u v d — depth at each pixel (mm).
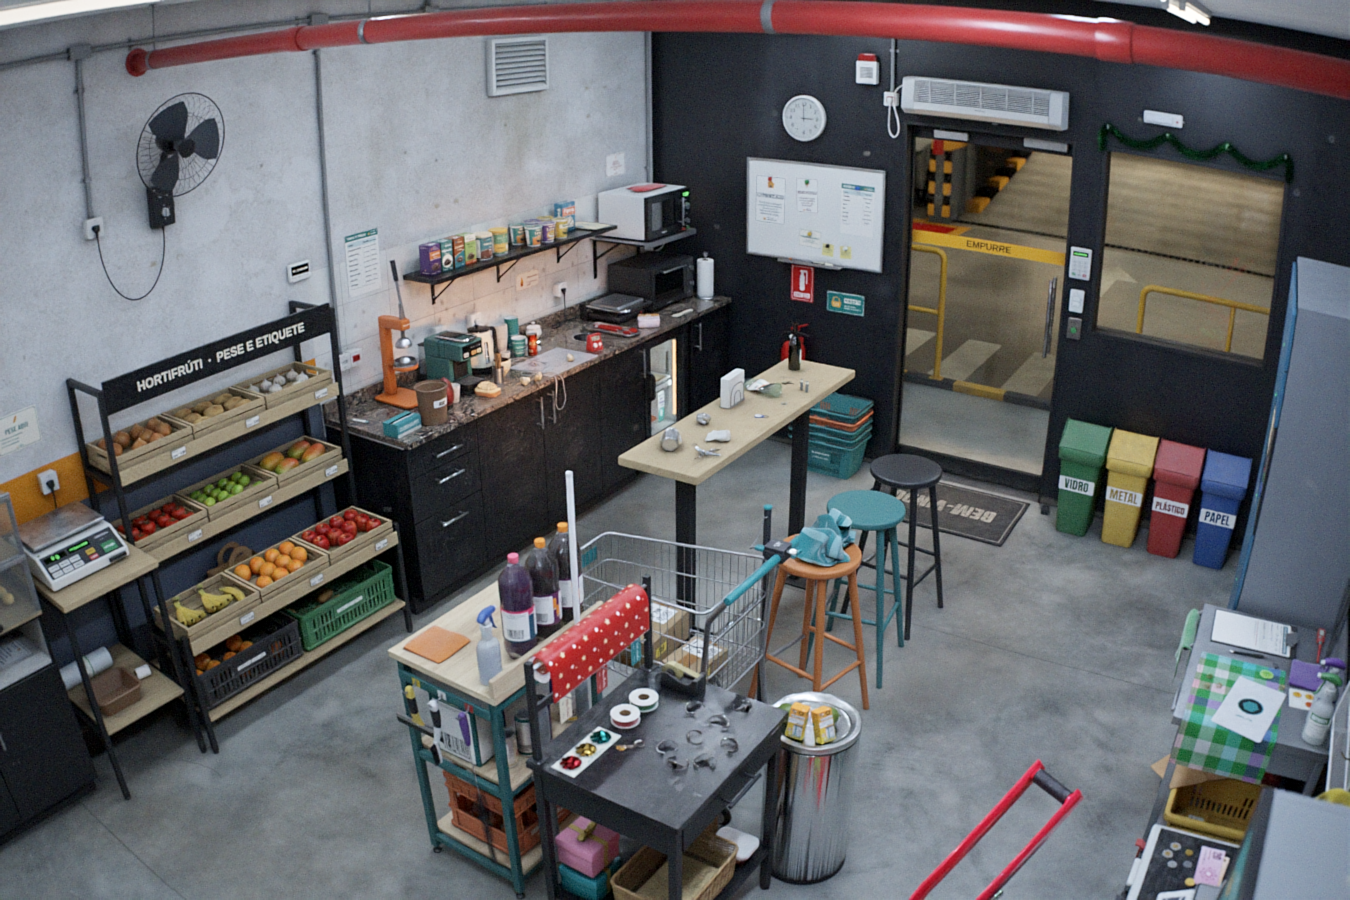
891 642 4720
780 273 6478
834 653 4653
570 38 5762
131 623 4093
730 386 4470
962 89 5443
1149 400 5432
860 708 4270
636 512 5972
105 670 3840
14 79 3121
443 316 5424
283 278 4486
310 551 4339
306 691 4350
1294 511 3159
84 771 3491
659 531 5759
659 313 6389
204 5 3756
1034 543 5550
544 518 5564
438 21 2639
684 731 2982
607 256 6525
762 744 2948
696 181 6583
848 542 3991
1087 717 4113
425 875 3370
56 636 3759
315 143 4457
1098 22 1782
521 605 3034
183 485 4232
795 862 3309
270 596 4053
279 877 3298
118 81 3519
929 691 4359
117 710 3582
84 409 3731
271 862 3364
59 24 3216
